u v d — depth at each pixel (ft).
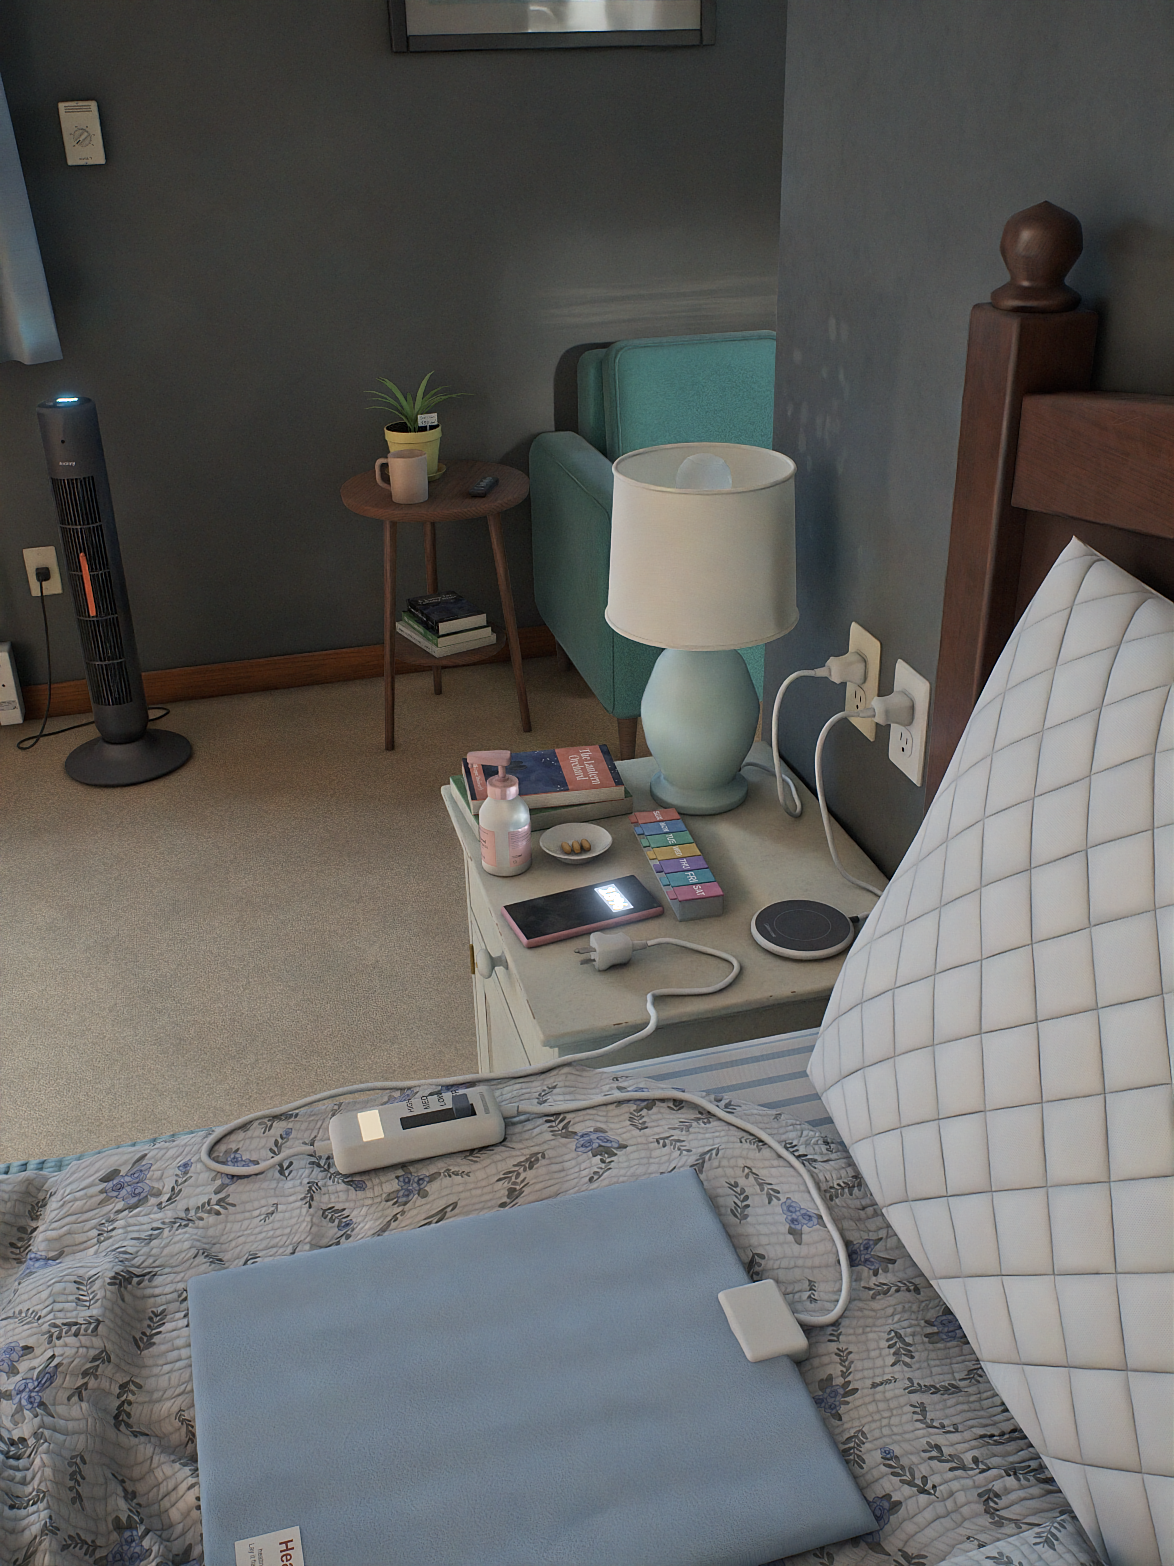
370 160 10.219
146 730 10.613
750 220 11.114
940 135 4.073
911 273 4.351
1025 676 3.051
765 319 11.491
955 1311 2.863
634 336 11.275
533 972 4.574
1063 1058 2.582
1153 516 3.021
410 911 8.710
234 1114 7.083
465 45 9.987
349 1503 2.636
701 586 4.892
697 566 4.866
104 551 9.793
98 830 9.689
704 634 4.961
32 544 10.764
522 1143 3.571
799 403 5.305
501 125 10.345
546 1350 2.937
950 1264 2.823
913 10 4.116
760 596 4.959
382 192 10.334
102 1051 7.547
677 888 4.851
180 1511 2.715
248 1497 2.647
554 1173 3.479
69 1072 7.396
